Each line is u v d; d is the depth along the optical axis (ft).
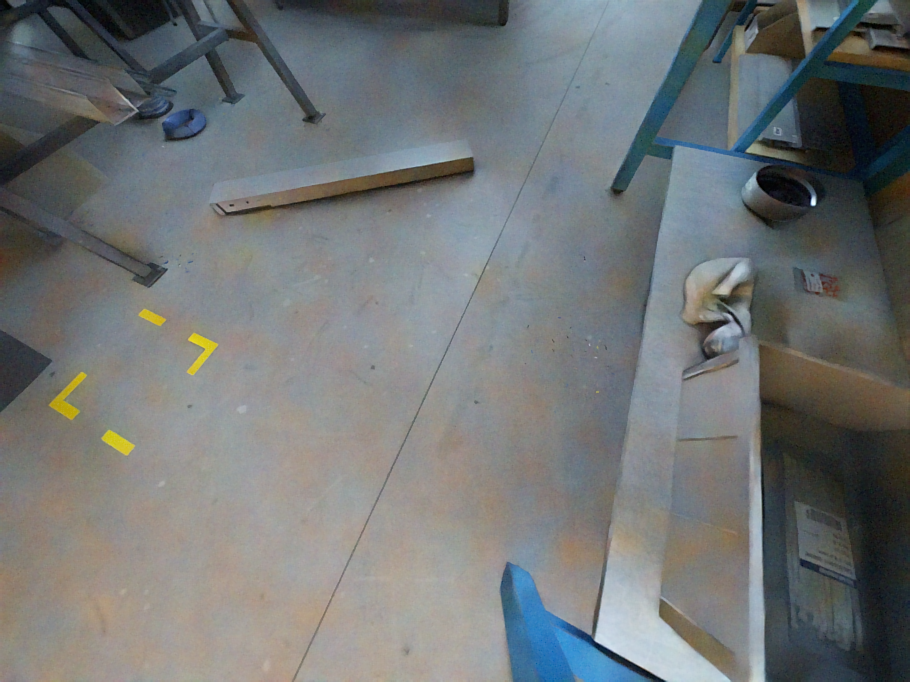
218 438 2.433
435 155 3.613
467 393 2.513
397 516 2.139
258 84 4.953
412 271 3.105
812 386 1.466
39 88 2.782
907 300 2.190
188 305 3.031
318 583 1.988
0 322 3.034
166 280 3.187
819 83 3.411
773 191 2.389
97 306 3.073
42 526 2.204
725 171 2.639
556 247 3.167
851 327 1.943
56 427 2.529
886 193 2.603
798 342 1.913
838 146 2.981
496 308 2.867
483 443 2.333
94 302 3.097
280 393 2.580
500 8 5.328
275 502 2.211
